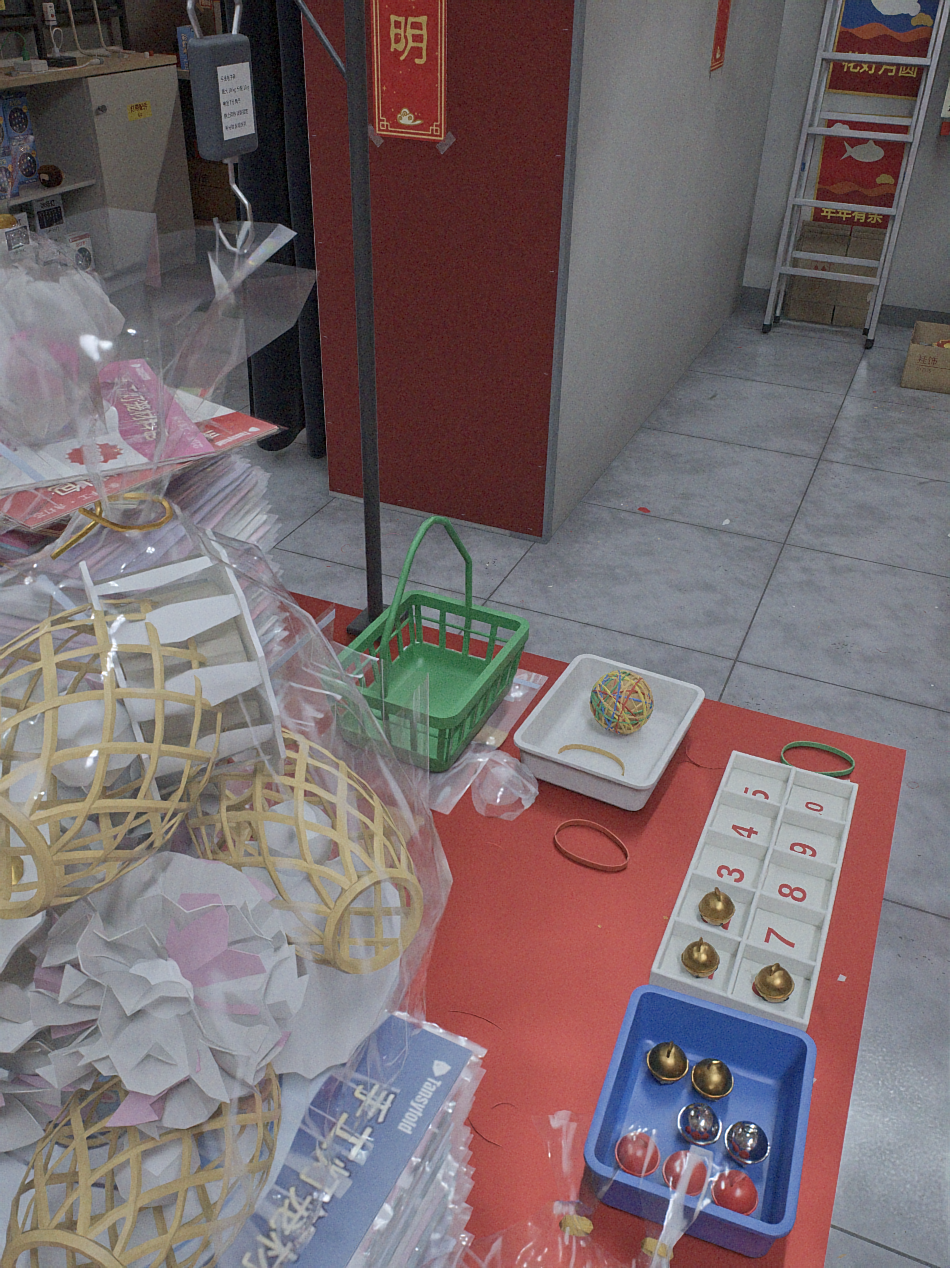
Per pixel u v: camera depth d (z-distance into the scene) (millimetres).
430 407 2784
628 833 899
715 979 771
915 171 4205
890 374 4011
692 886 843
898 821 1998
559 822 908
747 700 2300
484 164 2420
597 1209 635
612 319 2941
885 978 1698
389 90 2421
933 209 4245
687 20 2934
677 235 3394
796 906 812
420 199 2519
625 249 2899
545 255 2467
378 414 2858
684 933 799
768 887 846
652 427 3537
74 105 4252
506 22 2255
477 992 762
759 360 4108
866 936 812
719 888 833
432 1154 545
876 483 3217
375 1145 481
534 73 2282
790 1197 597
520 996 760
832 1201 642
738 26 3492
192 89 895
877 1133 1479
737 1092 698
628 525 2957
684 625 2541
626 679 977
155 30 4864
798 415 3653
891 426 3590
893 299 4463
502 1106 689
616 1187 616
